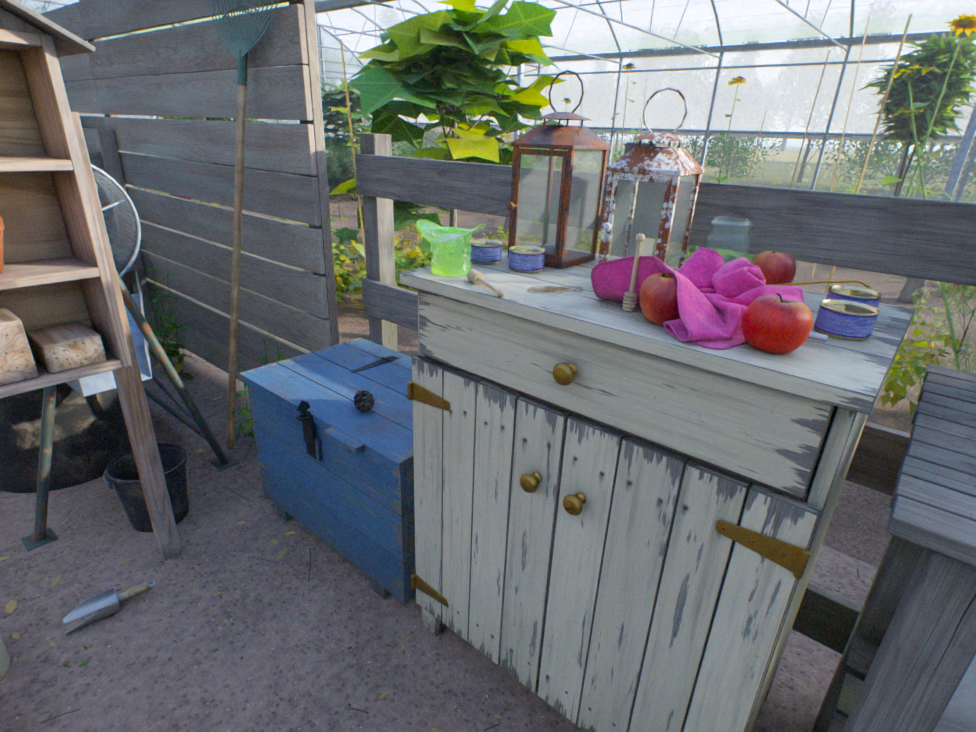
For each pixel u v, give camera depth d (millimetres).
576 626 958
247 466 1941
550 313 788
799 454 635
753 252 1035
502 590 1065
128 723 1101
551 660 1029
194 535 1608
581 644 963
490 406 940
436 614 1246
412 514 1277
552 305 818
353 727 1109
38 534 1555
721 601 756
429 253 3647
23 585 1416
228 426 2012
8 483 1741
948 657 523
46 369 1112
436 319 968
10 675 1188
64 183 1081
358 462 1301
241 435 2132
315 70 1619
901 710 565
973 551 476
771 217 999
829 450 630
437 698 1172
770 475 664
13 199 1083
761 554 696
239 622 1333
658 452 755
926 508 522
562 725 1128
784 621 726
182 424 2193
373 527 1343
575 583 930
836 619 1132
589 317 770
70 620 1321
